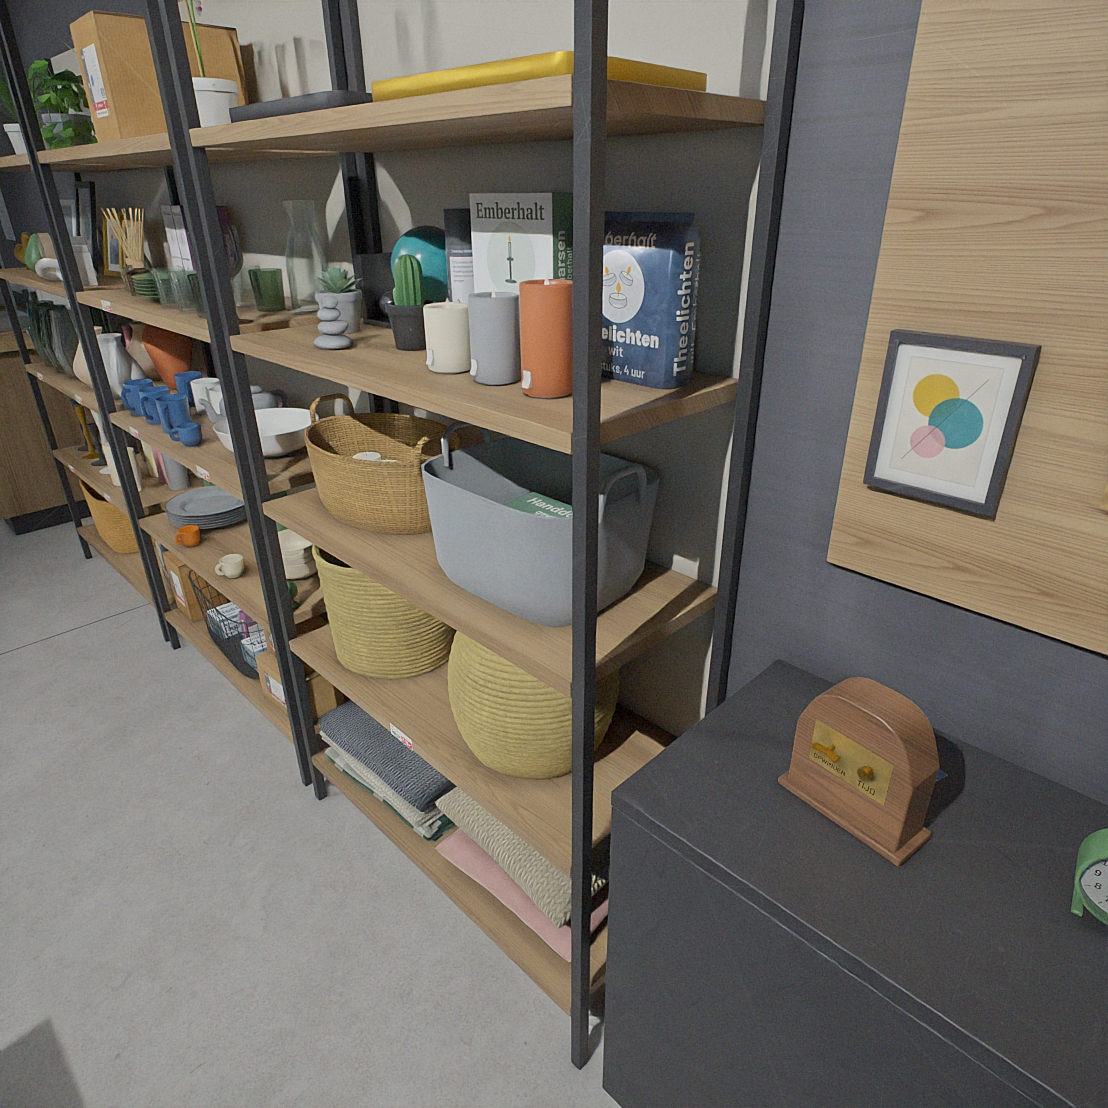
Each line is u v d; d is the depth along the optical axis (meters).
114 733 2.273
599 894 1.466
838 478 1.061
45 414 3.071
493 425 0.969
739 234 1.043
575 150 0.739
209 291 1.494
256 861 1.835
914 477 0.949
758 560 1.205
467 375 1.145
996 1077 0.669
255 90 1.817
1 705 2.401
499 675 1.252
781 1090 0.897
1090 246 0.761
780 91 0.923
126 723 2.316
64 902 1.733
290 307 1.832
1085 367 0.796
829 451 1.058
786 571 1.173
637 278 1.019
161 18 1.260
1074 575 0.866
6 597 3.044
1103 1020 0.686
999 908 0.793
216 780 2.089
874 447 0.967
